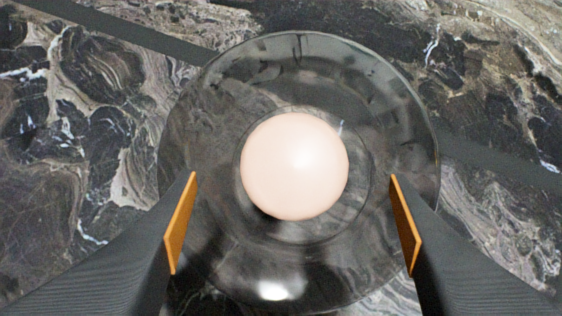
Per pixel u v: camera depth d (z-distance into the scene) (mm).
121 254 108
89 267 104
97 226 457
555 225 481
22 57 508
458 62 534
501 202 486
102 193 467
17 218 456
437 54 536
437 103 517
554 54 544
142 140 486
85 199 465
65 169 473
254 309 441
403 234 129
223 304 441
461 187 488
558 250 473
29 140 480
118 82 505
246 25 534
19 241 449
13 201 460
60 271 443
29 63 507
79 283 99
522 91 527
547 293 459
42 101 494
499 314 92
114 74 508
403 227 129
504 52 541
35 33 518
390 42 537
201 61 517
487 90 525
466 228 475
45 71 505
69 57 511
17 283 437
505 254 469
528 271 465
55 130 485
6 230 452
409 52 534
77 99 497
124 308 93
